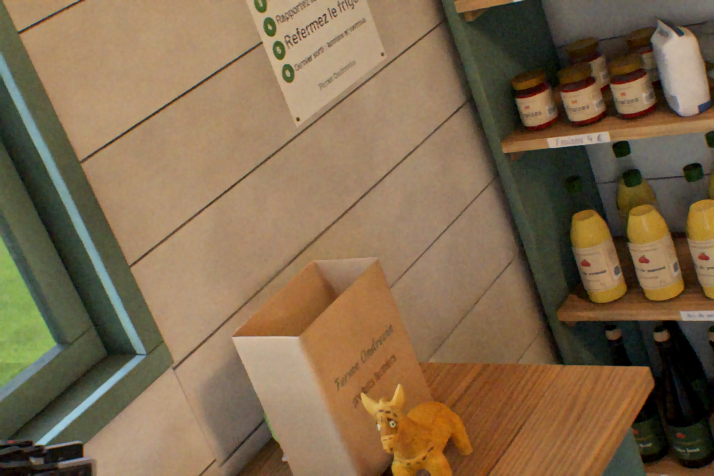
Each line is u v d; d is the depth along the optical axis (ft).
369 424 5.488
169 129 5.777
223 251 6.027
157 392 5.627
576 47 7.916
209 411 5.886
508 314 8.164
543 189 8.248
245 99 6.211
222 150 6.057
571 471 5.064
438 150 7.594
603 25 8.220
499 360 8.041
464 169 7.822
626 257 8.654
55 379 5.429
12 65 5.034
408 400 5.736
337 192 6.772
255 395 6.150
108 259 5.386
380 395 5.565
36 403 5.341
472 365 6.157
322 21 6.737
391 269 7.133
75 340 5.534
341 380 5.346
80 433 5.211
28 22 5.158
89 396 5.345
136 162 5.601
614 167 8.742
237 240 6.111
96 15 5.457
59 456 3.999
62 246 5.457
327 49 6.759
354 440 5.395
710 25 7.438
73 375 5.510
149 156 5.667
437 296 7.500
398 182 7.236
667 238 7.750
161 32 5.769
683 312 7.721
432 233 7.492
